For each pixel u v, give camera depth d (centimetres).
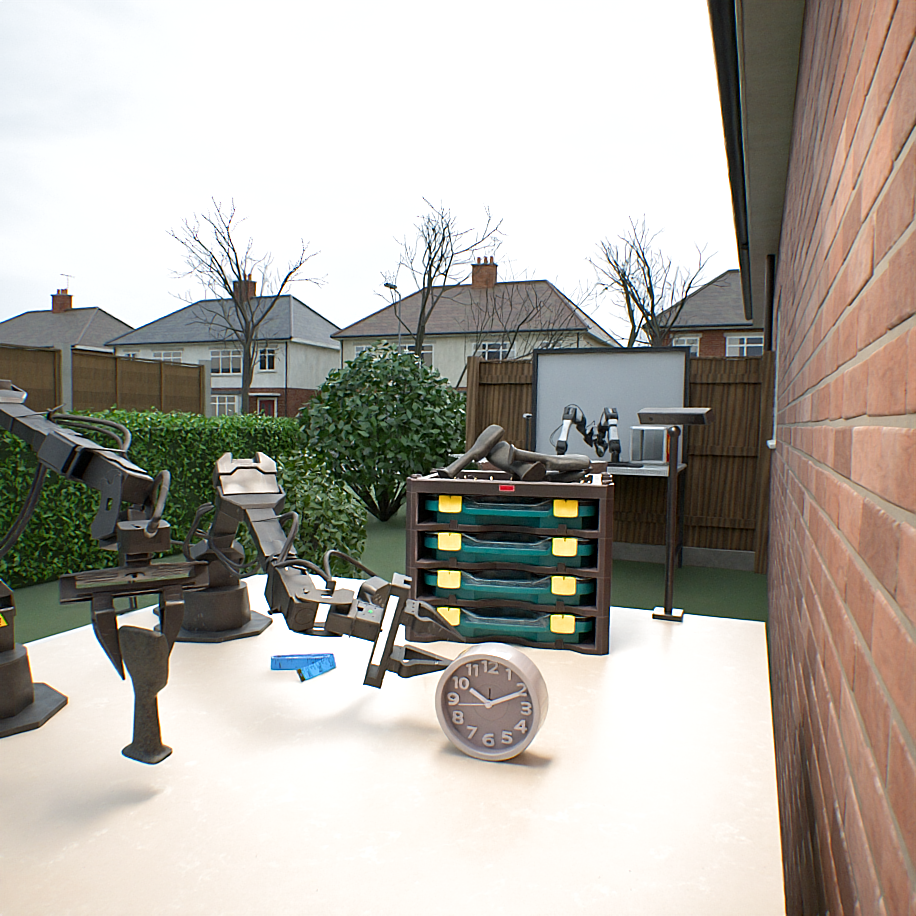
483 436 144.7
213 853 68.3
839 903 80.7
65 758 86.6
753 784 83.3
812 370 159.2
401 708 104.2
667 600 155.3
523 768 86.6
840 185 111.3
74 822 72.9
